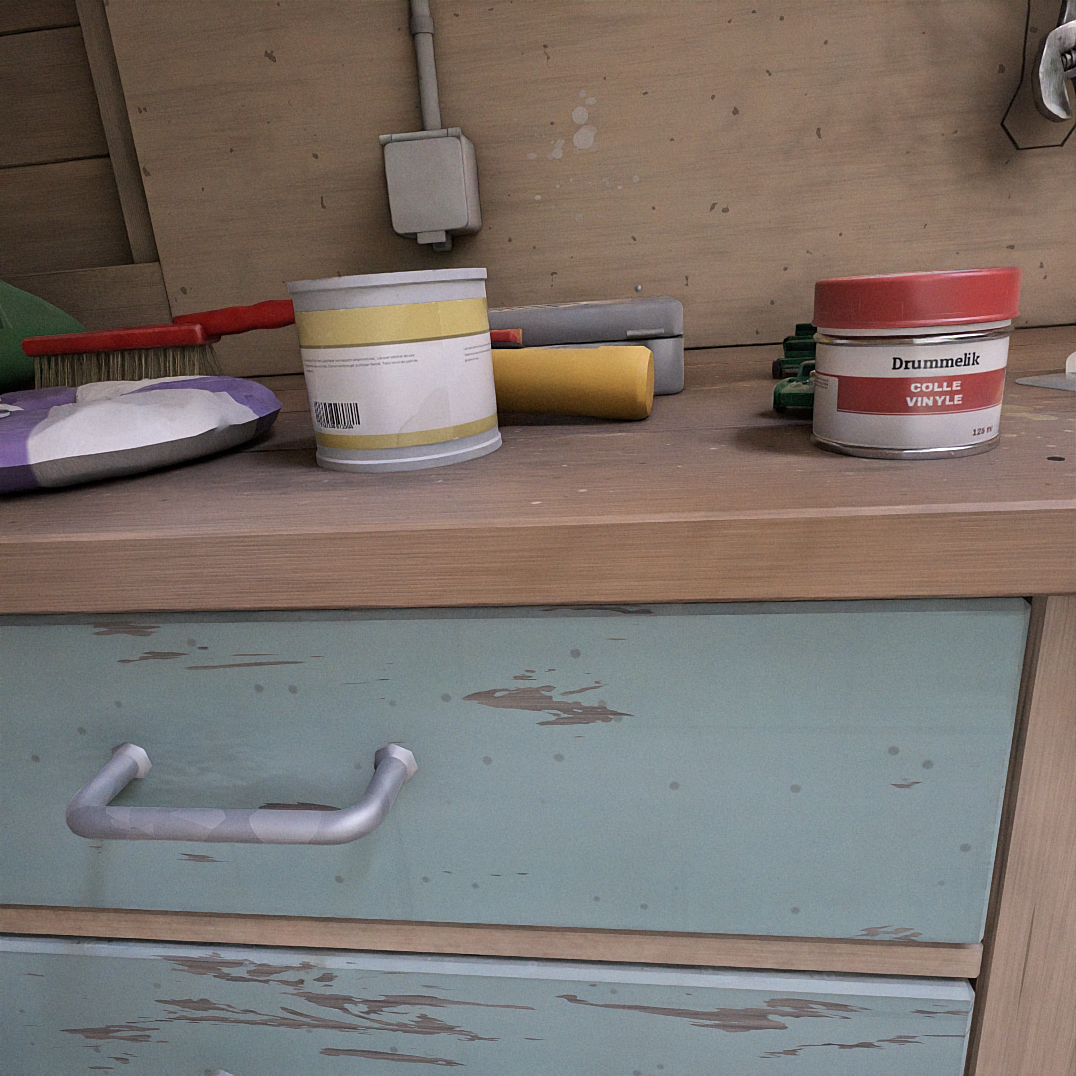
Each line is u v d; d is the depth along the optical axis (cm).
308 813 25.4
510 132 68.4
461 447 32.2
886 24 62.4
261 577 25.4
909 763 26.0
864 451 27.8
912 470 25.8
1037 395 37.2
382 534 24.4
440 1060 33.5
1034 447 27.6
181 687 28.7
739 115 65.8
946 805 26.4
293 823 25.1
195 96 70.7
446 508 25.6
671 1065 31.9
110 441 31.9
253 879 31.4
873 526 22.4
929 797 26.3
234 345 78.0
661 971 30.8
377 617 26.8
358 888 30.9
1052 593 22.4
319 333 30.5
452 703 27.5
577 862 29.1
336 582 25.1
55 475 31.2
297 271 74.8
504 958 32.0
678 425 36.6
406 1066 33.9
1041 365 46.5
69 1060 36.6
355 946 32.5
